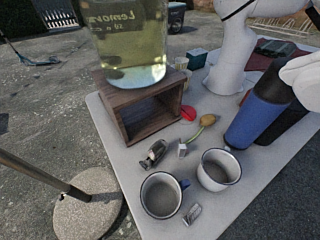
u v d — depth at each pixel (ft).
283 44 2.742
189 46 9.766
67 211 2.826
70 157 3.985
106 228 2.655
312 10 0.332
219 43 9.933
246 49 1.514
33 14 12.893
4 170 3.790
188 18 16.055
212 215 0.989
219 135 1.473
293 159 3.665
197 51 2.382
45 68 8.227
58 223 2.700
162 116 1.647
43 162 3.910
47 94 6.294
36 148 4.253
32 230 2.841
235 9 1.313
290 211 2.883
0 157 1.314
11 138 4.572
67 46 10.872
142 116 1.661
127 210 3.016
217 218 0.976
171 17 11.158
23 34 13.492
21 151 4.199
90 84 6.744
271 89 0.839
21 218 2.994
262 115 0.961
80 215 2.764
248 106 1.018
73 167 3.767
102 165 3.772
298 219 2.785
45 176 1.814
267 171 1.189
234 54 1.579
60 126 4.860
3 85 7.029
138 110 1.739
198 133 1.473
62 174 3.642
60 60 8.977
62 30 14.561
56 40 12.127
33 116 5.287
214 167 1.223
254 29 11.955
